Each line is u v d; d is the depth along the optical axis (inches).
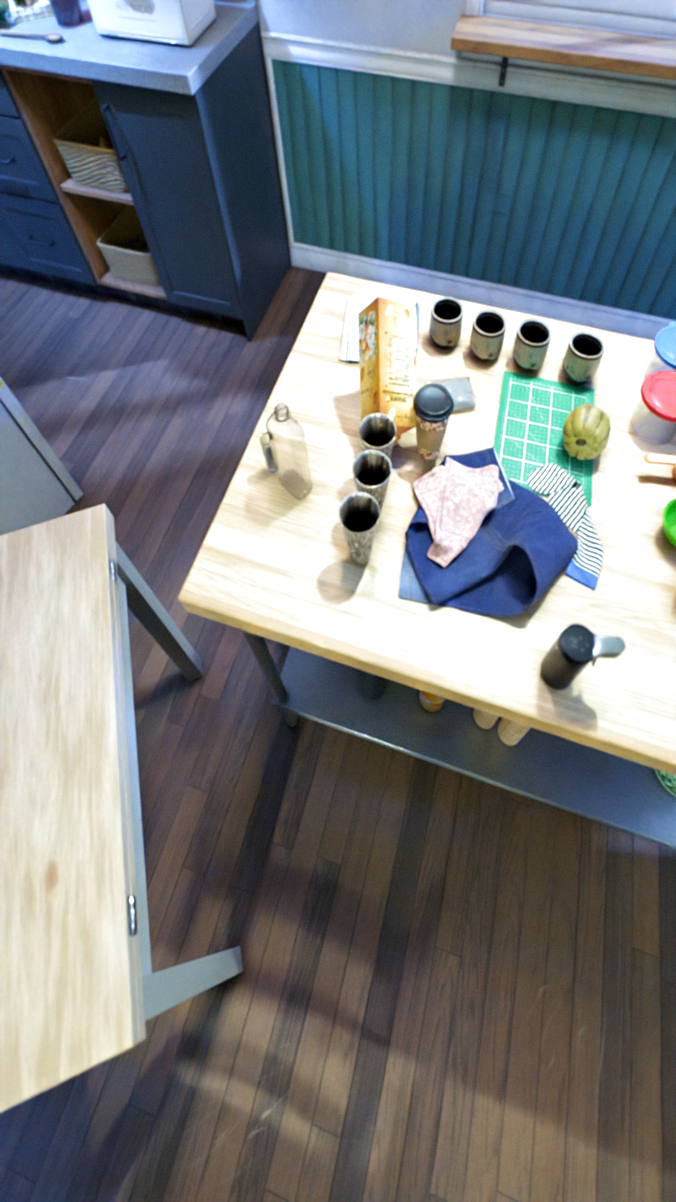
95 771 33.52
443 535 34.87
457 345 45.60
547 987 52.59
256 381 92.88
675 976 52.96
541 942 54.34
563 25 69.20
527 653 32.43
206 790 61.34
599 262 89.82
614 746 30.14
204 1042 50.71
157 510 79.99
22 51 69.53
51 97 81.68
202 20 70.72
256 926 55.09
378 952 54.00
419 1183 46.18
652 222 82.85
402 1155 47.04
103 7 68.20
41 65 70.15
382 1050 50.38
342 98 83.14
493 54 67.87
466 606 33.81
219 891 56.58
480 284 99.28
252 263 92.17
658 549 35.89
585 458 38.61
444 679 31.68
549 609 33.82
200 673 66.84
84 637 37.80
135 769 39.85
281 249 102.77
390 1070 49.70
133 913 30.62
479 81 76.00
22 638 37.78
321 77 81.85
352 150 88.49
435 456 39.49
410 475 38.96
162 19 67.44
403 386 36.97
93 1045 27.21
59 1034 27.43
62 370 94.40
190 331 99.20
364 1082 49.31
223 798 60.92
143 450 85.56
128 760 35.49
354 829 59.35
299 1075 49.56
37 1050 27.13
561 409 41.88
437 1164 46.73
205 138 71.72
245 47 76.77
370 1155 47.02
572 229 87.21
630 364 44.40
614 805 51.09
